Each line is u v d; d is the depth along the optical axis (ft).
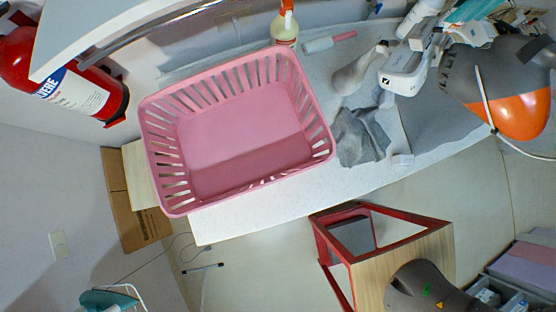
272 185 1.971
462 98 0.864
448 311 1.153
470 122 2.030
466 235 4.698
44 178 1.946
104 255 2.649
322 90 2.074
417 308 1.389
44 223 1.758
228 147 1.997
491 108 0.716
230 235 1.917
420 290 1.491
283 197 1.958
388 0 2.001
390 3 2.063
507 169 4.912
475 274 4.535
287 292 4.599
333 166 1.990
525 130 0.602
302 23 2.201
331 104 2.058
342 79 1.727
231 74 1.609
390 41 1.185
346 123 1.912
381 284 1.858
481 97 0.744
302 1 1.830
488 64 0.669
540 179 4.854
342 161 1.973
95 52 0.793
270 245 4.738
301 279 4.638
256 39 2.280
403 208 4.818
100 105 1.530
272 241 4.749
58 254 1.794
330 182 1.973
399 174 1.979
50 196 1.980
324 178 1.977
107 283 2.449
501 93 0.637
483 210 4.773
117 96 1.693
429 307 1.283
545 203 4.736
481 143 5.011
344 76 1.683
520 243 4.167
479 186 4.860
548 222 4.638
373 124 1.961
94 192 2.917
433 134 2.011
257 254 4.712
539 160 4.943
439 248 1.891
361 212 4.339
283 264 4.684
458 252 4.644
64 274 1.774
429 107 2.050
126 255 3.173
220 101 1.967
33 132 1.870
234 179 1.964
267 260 4.696
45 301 1.342
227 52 2.056
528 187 4.828
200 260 4.686
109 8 0.545
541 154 4.971
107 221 3.019
